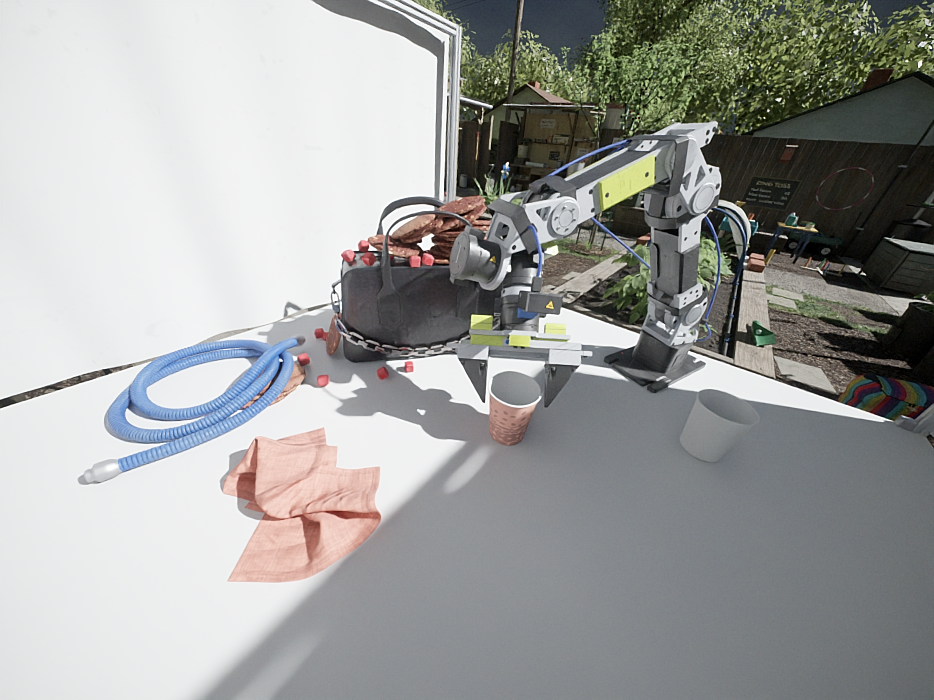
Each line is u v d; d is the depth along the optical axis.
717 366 0.739
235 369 0.579
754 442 0.538
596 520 0.397
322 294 0.818
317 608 0.299
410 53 0.769
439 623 0.298
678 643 0.301
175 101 0.492
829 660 0.300
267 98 0.589
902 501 0.462
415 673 0.268
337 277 0.832
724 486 0.457
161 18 0.452
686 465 0.483
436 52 0.832
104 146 0.455
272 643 0.276
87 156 0.445
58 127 0.418
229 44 0.525
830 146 5.717
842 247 6.083
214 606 0.294
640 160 0.407
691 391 0.646
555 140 8.234
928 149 5.131
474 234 0.404
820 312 3.330
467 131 9.851
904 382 1.474
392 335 0.613
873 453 0.541
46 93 0.402
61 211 0.444
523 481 0.434
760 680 0.284
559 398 0.591
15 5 0.367
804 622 0.324
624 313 1.682
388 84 0.753
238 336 0.669
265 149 0.617
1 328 0.450
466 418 0.526
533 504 0.407
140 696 0.244
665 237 0.535
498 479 0.434
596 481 0.445
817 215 6.123
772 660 0.296
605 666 0.283
